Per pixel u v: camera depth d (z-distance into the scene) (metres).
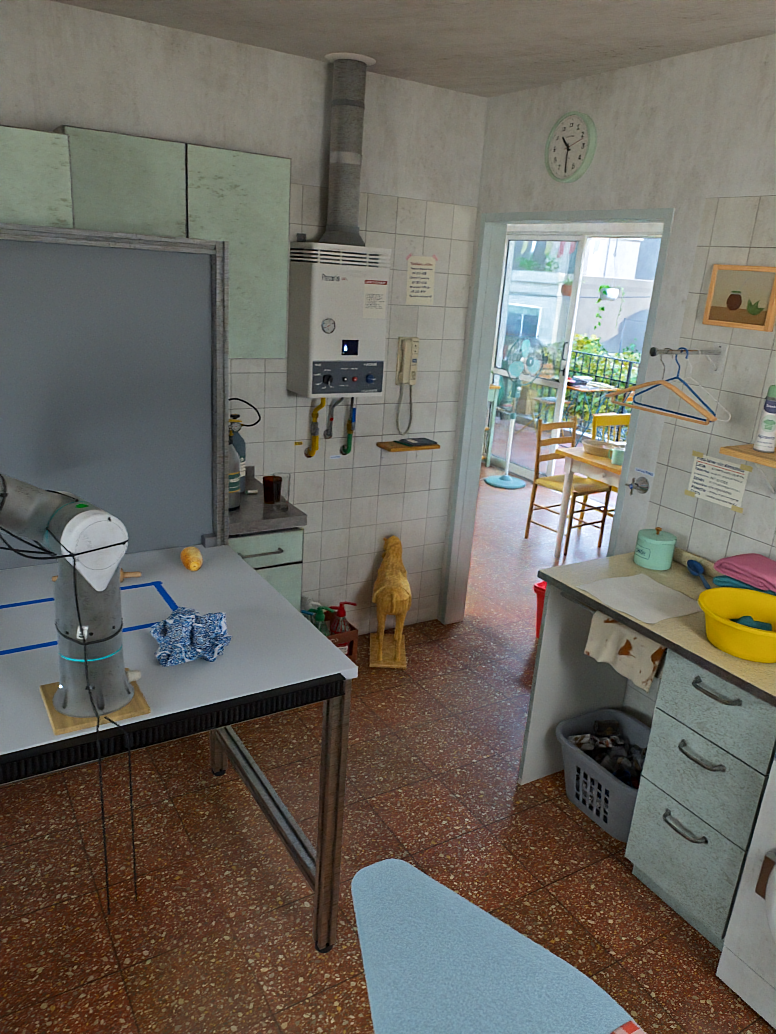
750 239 2.389
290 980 2.018
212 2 2.348
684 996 2.056
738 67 2.361
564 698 2.831
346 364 3.146
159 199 2.484
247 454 3.286
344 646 3.543
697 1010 2.018
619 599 2.369
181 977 2.004
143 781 2.729
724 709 2.034
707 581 2.569
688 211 2.566
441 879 2.389
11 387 2.086
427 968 1.100
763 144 2.320
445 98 3.253
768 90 2.289
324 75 2.963
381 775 2.856
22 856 2.359
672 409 2.548
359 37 2.598
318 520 3.577
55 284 2.066
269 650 1.879
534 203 3.183
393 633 3.966
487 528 5.704
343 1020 1.922
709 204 2.497
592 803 2.672
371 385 3.239
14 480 1.418
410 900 1.216
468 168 3.414
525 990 1.077
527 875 2.431
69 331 2.120
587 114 2.890
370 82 3.065
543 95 3.073
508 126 3.266
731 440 2.522
